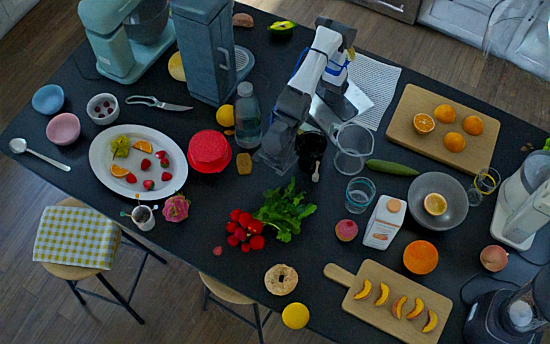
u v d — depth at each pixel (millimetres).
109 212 1487
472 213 1471
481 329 1190
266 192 1514
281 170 1306
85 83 1727
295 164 1559
